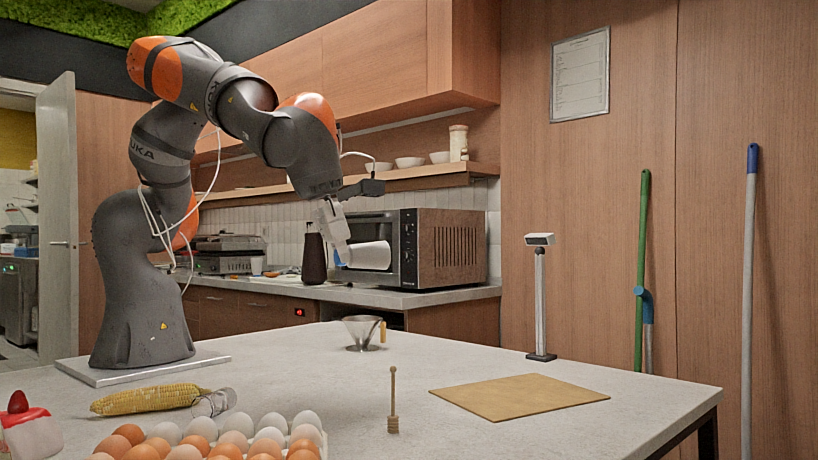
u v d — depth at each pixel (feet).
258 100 3.518
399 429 2.960
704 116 5.873
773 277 5.466
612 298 6.563
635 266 6.371
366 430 2.950
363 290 7.097
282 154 3.212
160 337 4.368
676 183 6.061
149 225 4.368
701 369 5.913
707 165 5.852
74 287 10.261
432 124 8.604
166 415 3.266
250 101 3.423
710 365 5.854
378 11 7.862
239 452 2.172
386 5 7.743
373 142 9.596
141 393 3.299
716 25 5.807
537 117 7.258
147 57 3.639
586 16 6.787
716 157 5.795
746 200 5.491
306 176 3.319
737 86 5.670
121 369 4.210
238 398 3.569
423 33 7.244
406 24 7.466
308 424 2.371
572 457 2.601
